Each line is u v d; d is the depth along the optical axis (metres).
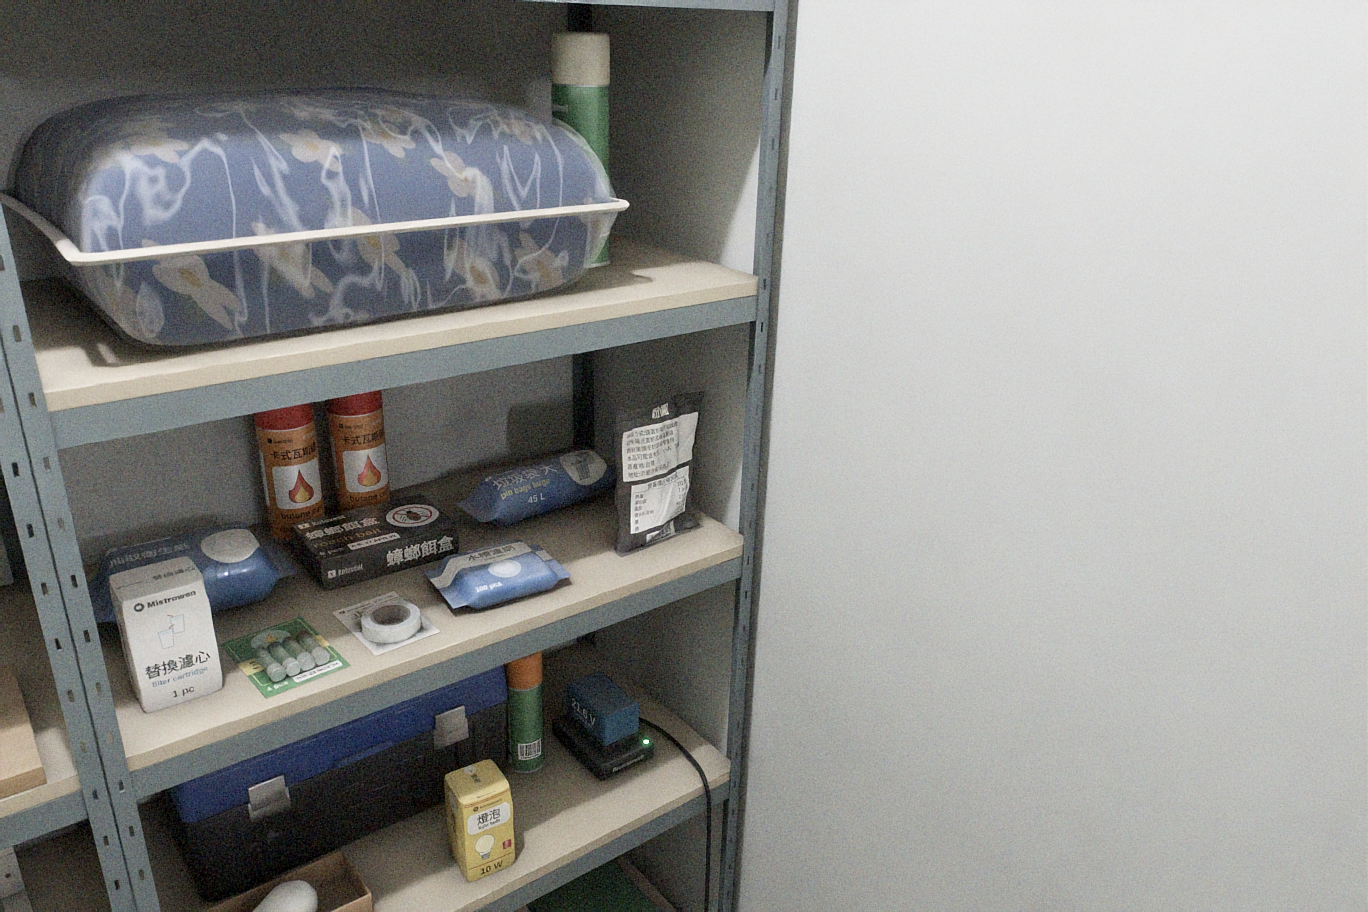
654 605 1.210
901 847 1.217
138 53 1.056
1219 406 0.804
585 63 1.093
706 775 1.398
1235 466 0.804
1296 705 0.806
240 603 1.082
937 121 0.955
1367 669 0.759
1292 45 0.709
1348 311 0.718
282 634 1.057
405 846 1.263
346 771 1.219
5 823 0.832
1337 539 0.756
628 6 1.284
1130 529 0.888
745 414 1.237
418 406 1.382
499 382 1.447
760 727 1.395
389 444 1.374
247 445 1.258
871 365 1.088
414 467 1.409
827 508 1.192
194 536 1.089
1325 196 0.713
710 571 1.250
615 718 1.376
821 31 1.043
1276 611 0.803
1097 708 0.955
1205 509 0.831
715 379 1.308
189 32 1.078
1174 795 0.910
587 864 1.288
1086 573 0.933
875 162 1.024
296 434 1.196
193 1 1.071
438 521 1.219
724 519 1.357
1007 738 1.050
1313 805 0.813
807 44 1.062
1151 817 0.934
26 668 0.992
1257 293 0.763
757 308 1.154
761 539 1.304
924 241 0.997
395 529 1.197
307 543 1.160
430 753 1.289
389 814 1.285
